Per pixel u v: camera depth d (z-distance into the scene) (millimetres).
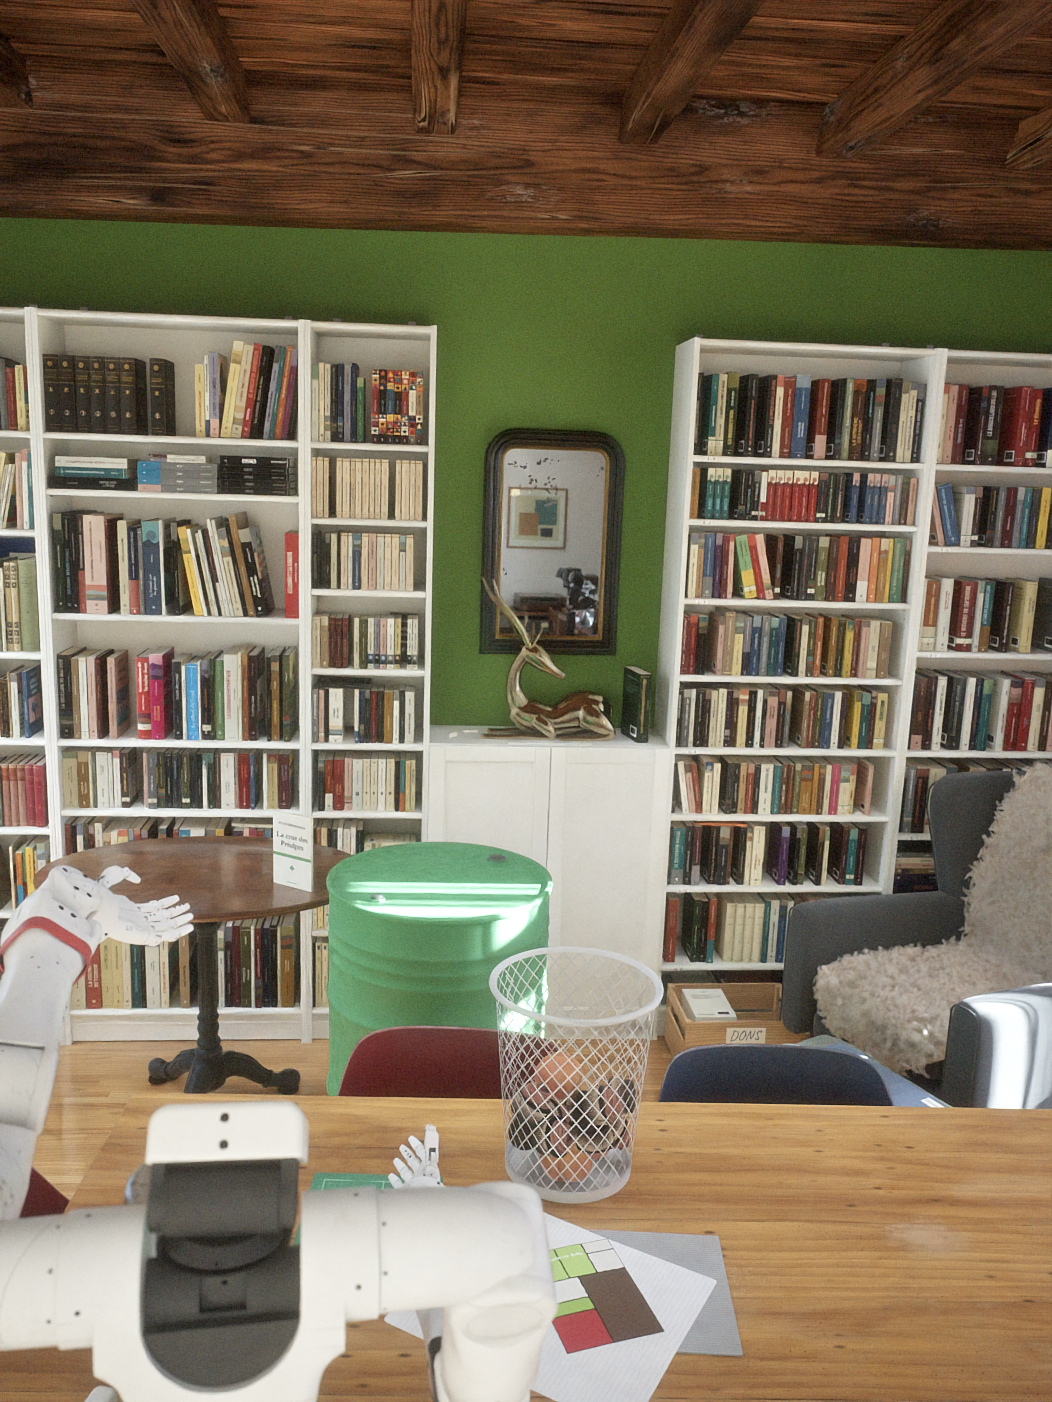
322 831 3863
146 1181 1460
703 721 3908
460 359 3839
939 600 3894
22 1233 920
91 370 3519
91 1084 3670
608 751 3838
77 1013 3892
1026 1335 1667
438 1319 1240
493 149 3551
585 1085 3766
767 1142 2127
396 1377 1550
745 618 3844
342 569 3696
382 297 3780
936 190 3706
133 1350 904
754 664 3874
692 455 3687
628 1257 1797
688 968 4047
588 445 3898
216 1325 926
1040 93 3345
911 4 2751
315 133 3494
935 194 3709
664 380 3907
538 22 2947
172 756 3782
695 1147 2103
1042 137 3451
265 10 2927
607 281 3828
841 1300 1725
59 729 3727
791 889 4020
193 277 3720
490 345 3838
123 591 3649
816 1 2753
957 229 3771
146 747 4000
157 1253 937
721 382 3684
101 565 3619
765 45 3051
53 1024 1273
